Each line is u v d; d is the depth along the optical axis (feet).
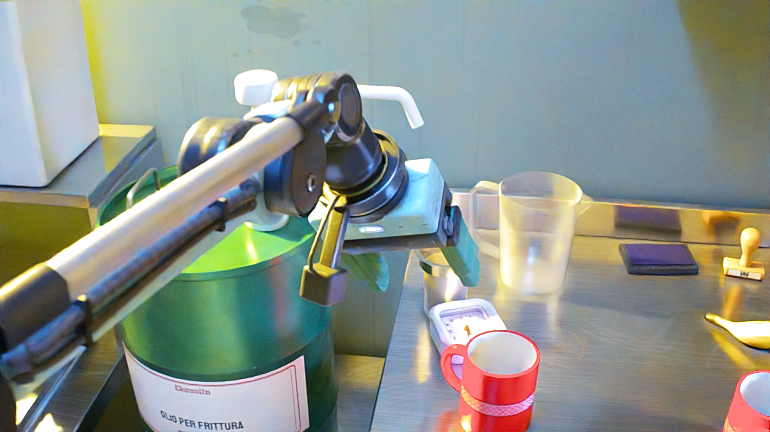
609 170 3.934
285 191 1.394
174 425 3.221
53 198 3.500
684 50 3.576
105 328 1.058
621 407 2.907
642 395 2.959
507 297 3.557
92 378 3.675
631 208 3.892
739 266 3.626
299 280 3.040
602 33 3.609
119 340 3.872
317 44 3.861
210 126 1.460
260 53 3.928
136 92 4.136
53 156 3.577
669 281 3.634
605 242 3.952
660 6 3.498
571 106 3.808
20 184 3.534
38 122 3.419
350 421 4.184
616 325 3.354
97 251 0.854
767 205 3.874
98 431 5.496
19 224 4.698
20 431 3.284
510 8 3.627
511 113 3.876
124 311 1.091
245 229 3.134
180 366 3.026
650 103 3.731
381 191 1.848
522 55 3.727
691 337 3.259
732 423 2.517
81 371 3.718
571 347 3.235
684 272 3.671
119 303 1.050
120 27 3.968
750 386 2.604
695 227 3.883
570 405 2.931
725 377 3.021
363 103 3.974
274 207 1.440
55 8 3.458
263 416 3.194
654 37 3.573
